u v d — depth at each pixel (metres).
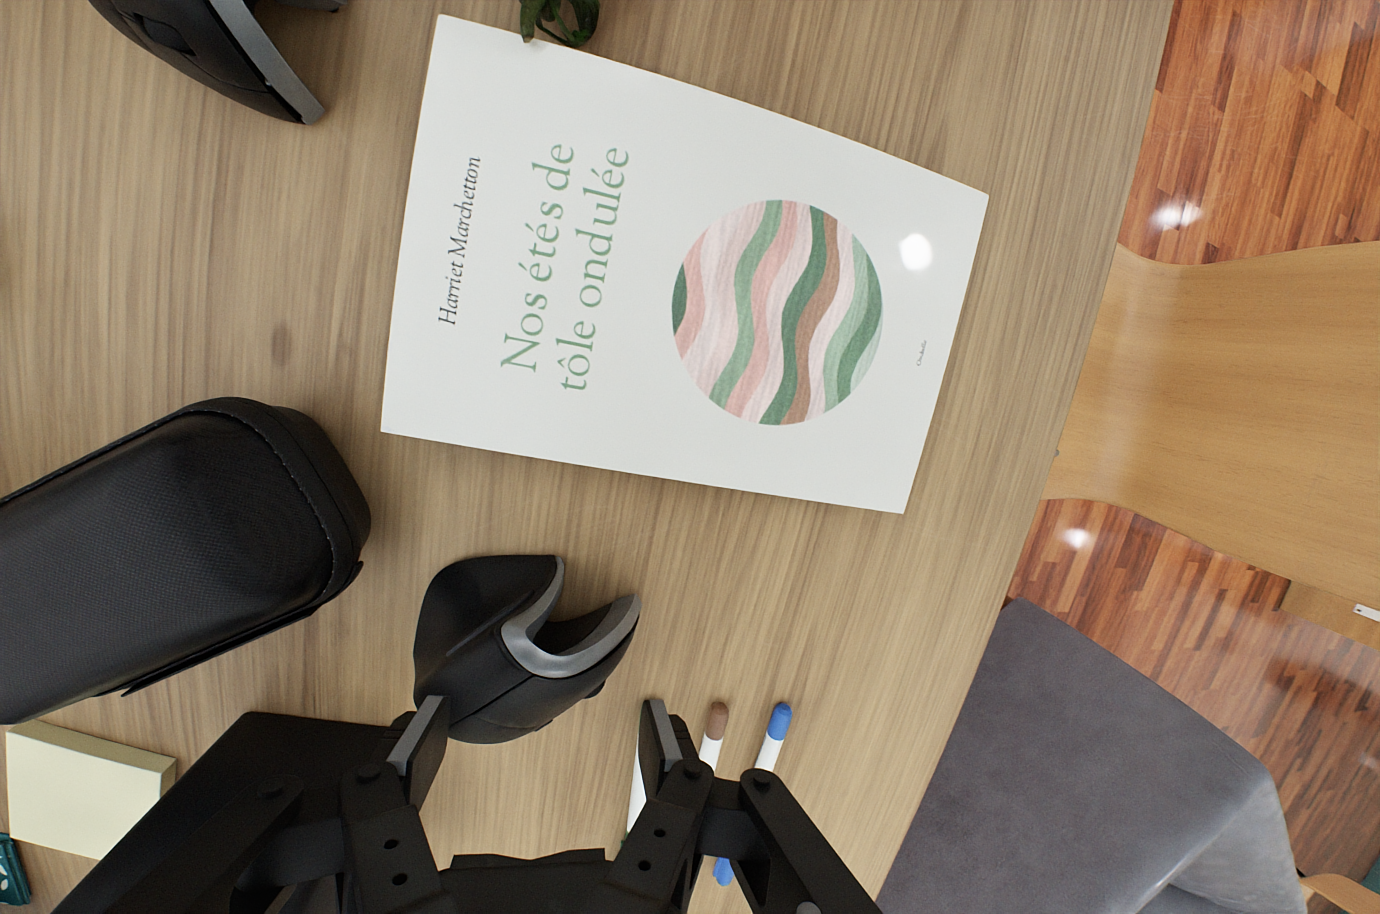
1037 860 0.550
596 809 0.248
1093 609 1.350
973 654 0.277
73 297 0.153
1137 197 1.078
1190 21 1.006
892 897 0.623
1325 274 0.442
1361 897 1.165
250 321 0.168
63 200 0.146
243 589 0.124
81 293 0.153
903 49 0.194
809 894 0.082
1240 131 1.102
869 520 0.240
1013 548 0.264
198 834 0.072
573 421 0.182
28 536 0.106
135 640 0.117
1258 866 0.548
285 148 0.159
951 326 0.204
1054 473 0.636
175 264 0.159
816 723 0.264
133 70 0.142
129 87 0.143
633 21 0.172
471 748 0.225
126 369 0.162
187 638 0.123
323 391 0.179
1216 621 1.515
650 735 0.139
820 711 0.262
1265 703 1.738
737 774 0.261
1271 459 0.477
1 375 0.152
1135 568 1.352
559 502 0.208
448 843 0.235
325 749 0.192
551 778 0.238
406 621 0.205
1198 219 1.130
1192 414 0.552
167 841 0.139
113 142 0.146
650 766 0.133
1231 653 1.585
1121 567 1.337
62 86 0.138
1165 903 0.714
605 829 0.252
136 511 0.110
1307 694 1.817
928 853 0.638
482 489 0.200
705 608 0.233
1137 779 0.544
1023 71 0.206
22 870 0.191
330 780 0.179
